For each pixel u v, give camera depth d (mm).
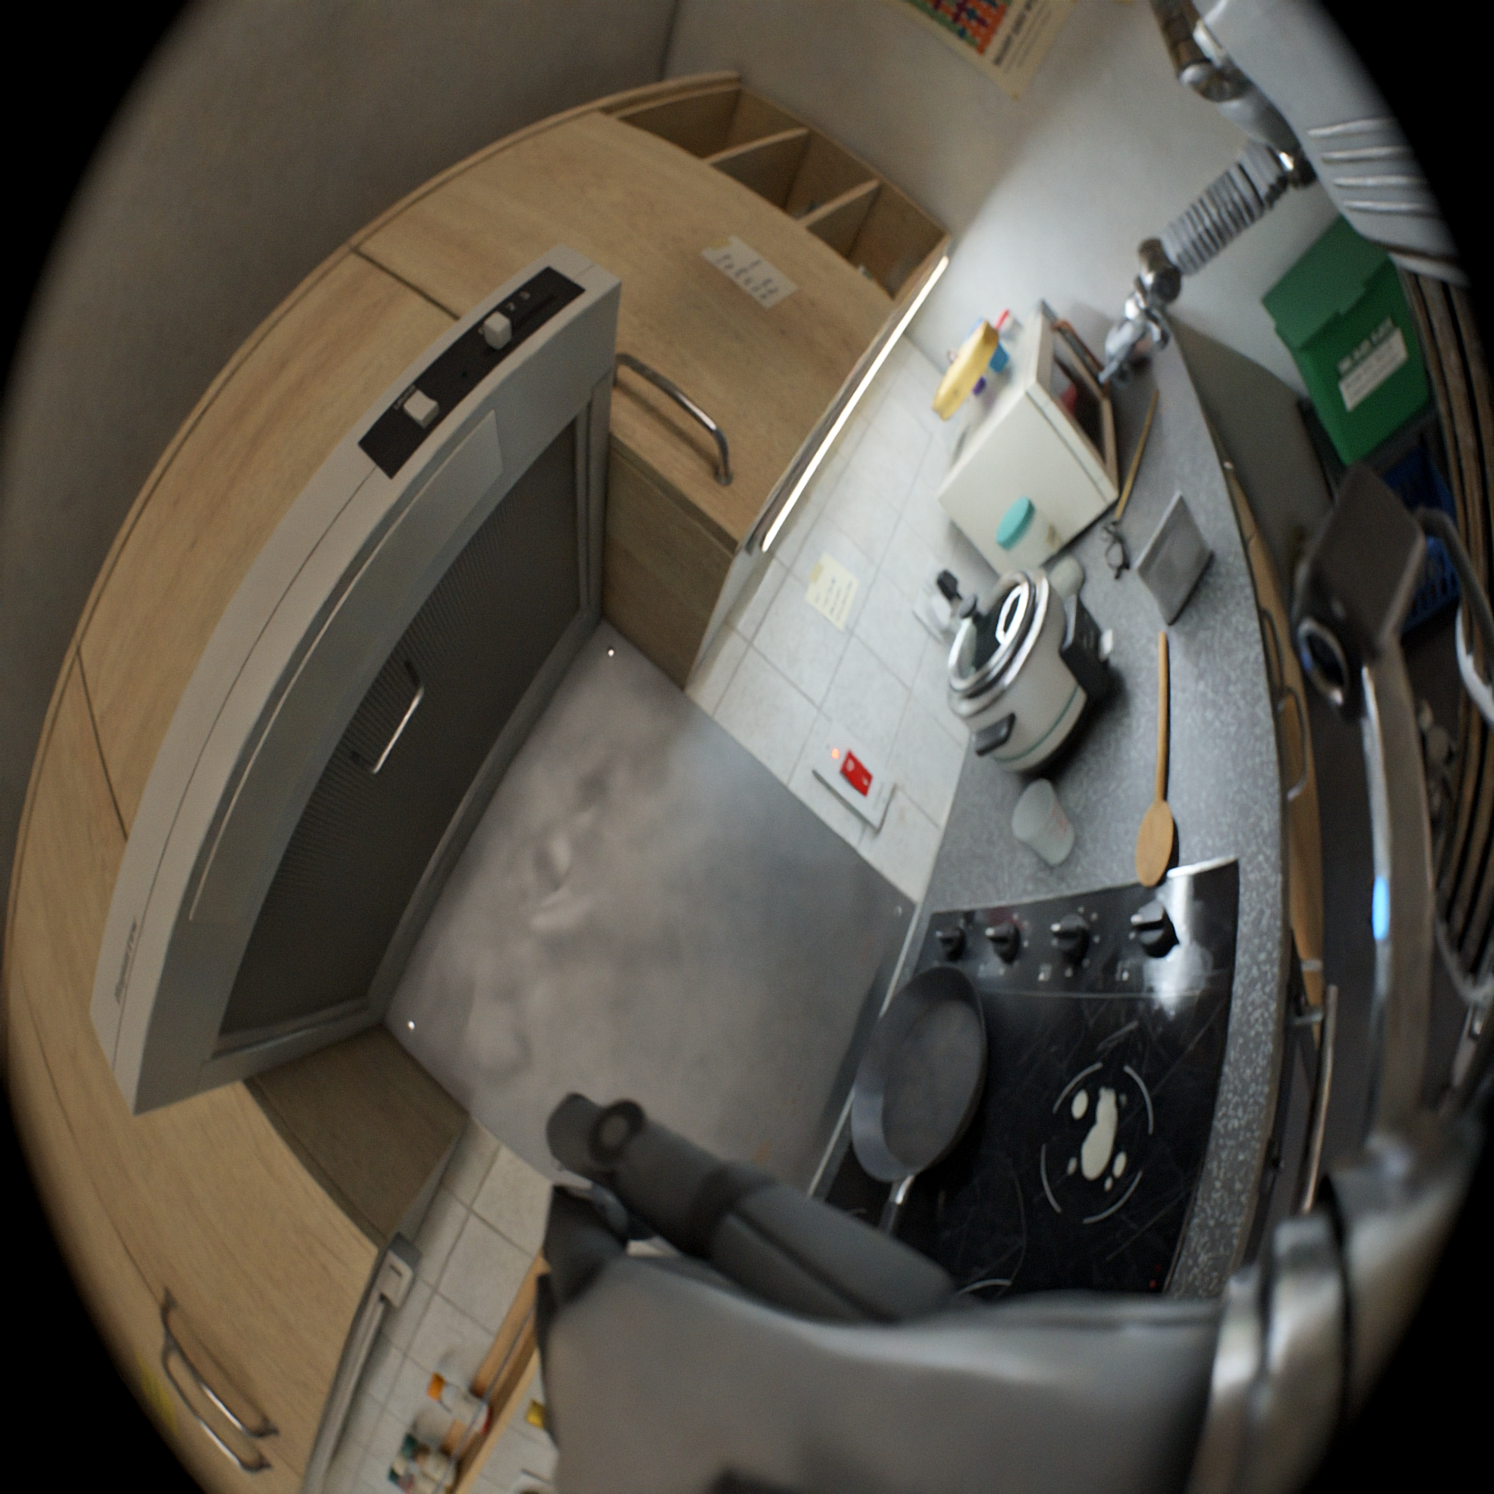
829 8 619
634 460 448
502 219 462
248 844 174
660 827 688
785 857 739
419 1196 327
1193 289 605
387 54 294
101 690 166
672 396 418
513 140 509
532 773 644
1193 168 419
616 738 695
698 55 820
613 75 769
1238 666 346
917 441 1087
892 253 1036
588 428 394
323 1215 200
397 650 288
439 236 426
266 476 298
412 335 386
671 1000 638
